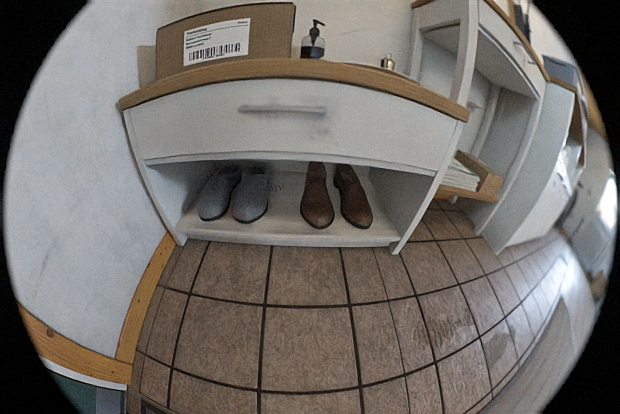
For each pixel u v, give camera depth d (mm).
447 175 450
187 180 469
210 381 201
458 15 116
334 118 248
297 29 354
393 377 233
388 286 421
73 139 80
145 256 318
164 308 297
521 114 280
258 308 355
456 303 360
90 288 124
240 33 188
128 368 127
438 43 305
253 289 391
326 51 412
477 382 149
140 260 296
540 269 382
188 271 396
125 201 252
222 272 414
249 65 180
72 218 103
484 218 558
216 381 205
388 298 394
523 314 243
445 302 369
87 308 100
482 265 464
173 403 125
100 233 175
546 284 288
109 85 118
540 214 342
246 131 255
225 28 173
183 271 392
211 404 158
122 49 95
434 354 258
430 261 489
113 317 162
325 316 355
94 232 159
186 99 202
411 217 418
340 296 398
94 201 159
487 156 555
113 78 119
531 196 313
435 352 261
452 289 400
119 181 227
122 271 228
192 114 222
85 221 136
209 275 400
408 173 432
